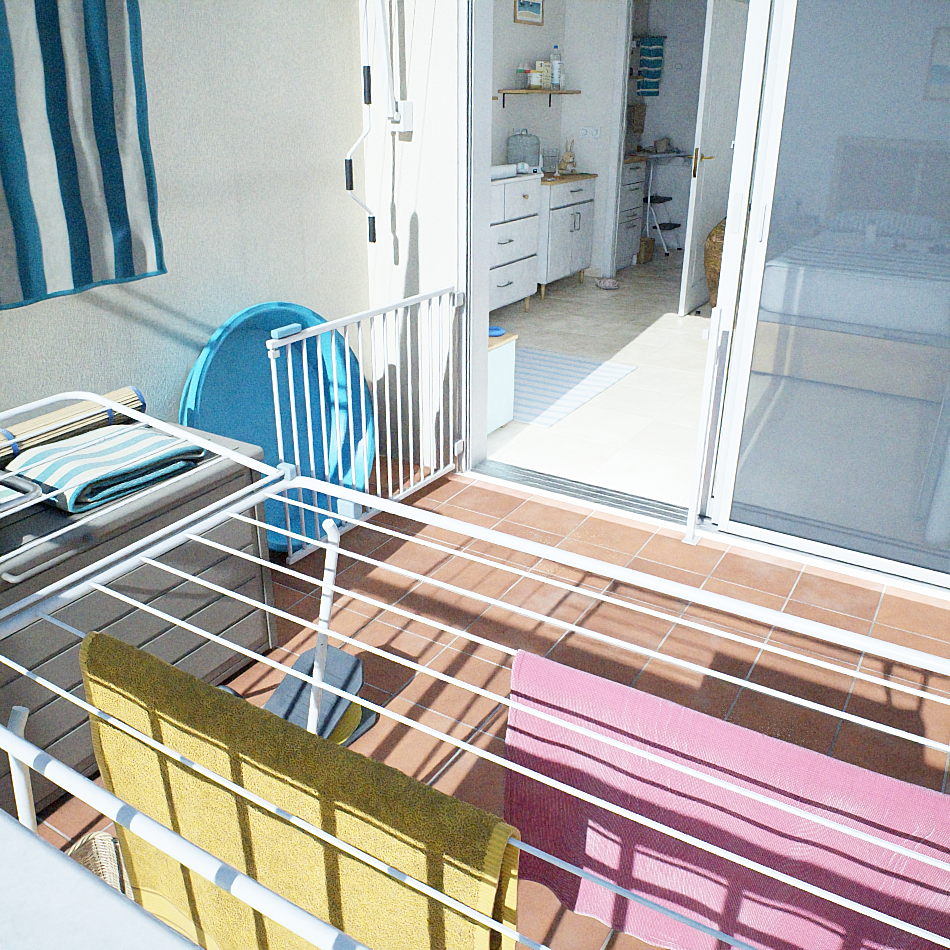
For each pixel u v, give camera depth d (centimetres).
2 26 164.2
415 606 259.4
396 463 356.3
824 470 277.3
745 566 282.0
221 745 78.2
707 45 515.3
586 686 81.9
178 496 193.7
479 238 317.3
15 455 199.2
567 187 611.2
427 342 332.5
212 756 79.4
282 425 299.6
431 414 318.0
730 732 75.4
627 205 703.0
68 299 228.4
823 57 236.5
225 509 113.7
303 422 308.0
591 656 237.2
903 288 246.7
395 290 331.8
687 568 280.7
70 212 185.1
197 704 78.3
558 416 404.8
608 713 81.3
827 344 263.3
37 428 204.5
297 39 276.6
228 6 250.4
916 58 225.0
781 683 226.4
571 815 90.2
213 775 70.1
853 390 264.0
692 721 77.0
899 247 243.5
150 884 99.1
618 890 60.3
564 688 82.9
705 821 80.0
